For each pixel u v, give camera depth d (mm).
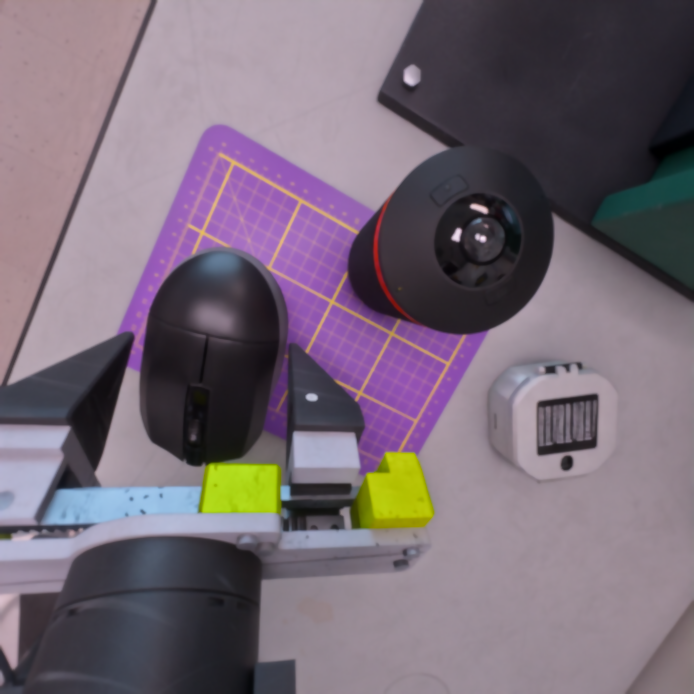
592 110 239
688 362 289
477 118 235
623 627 331
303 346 262
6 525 99
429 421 279
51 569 100
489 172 121
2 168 1025
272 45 230
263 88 234
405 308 131
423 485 122
